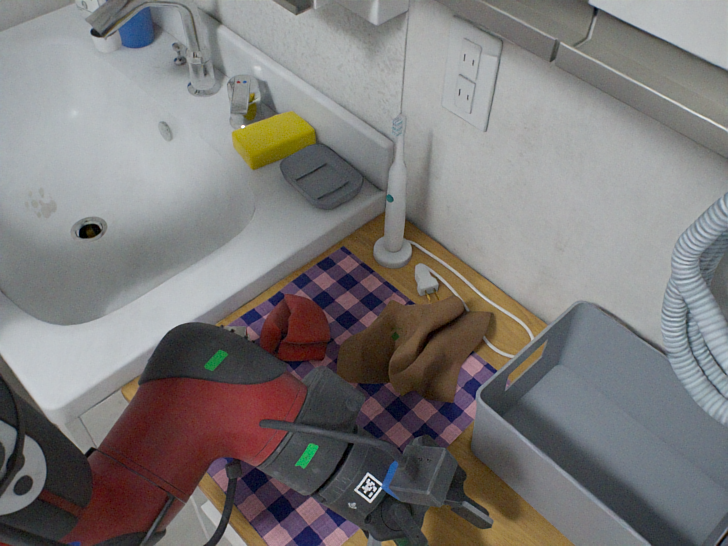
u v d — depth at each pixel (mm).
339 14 930
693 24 347
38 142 1307
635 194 737
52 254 1153
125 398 875
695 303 608
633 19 369
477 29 769
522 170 840
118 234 1184
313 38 1001
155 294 913
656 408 819
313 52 1019
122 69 1215
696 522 779
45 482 451
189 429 575
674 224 721
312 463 611
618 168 735
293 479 619
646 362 794
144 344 865
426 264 1007
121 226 1196
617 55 402
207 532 1249
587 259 839
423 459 592
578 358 875
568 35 413
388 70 917
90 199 1234
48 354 853
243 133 1065
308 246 978
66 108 1332
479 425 768
